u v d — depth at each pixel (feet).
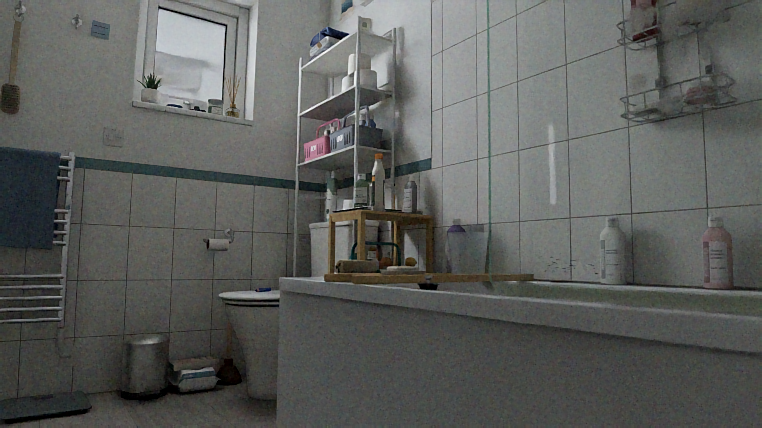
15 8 6.822
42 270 6.835
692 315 1.992
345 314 4.276
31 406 6.123
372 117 7.735
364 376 3.979
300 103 8.932
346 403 4.174
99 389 7.138
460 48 6.624
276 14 9.207
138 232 7.594
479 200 6.171
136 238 7.572
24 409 5.991
